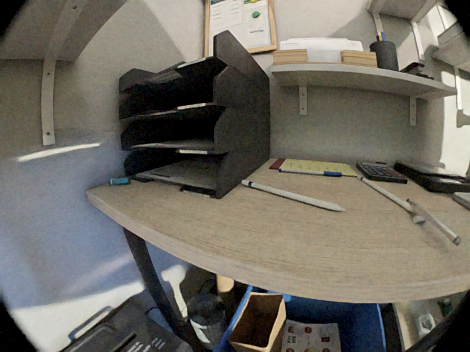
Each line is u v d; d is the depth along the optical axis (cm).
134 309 28.9
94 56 22.1
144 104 34.9
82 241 23.9
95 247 26.6
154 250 43.8
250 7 43.5
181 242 13.8
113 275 29.8
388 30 27.3
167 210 19.6
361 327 31.6
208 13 49.5
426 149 31.3
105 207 20.5
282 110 50.5
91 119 25.2
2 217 8.9
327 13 34.8
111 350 15.9
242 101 27.4
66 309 15.9
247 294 47.3
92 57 21.7
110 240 30.5
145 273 31.0
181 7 39.5
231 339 34.6
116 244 32.0
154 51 36.1
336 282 8.5
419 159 33.3
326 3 33.4
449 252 5.9
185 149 24.4
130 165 33.5
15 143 11.6
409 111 32.1
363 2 27.4
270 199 22.7
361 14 29.7
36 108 14.3
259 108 37.4
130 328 23.2
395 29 25.8
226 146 23.4
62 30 9.3
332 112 44.1
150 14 30.6
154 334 23.5
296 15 39.3
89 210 26.1
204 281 72.5
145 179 31.0
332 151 46.8
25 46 7.2
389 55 24.1
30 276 11.3
